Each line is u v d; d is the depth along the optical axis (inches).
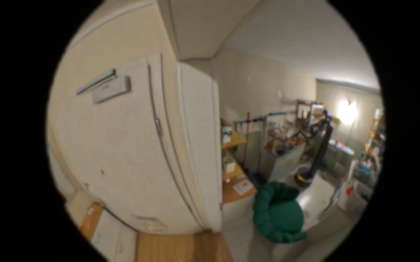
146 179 18.25
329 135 40.94
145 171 17.53
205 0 2.09
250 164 77.64
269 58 50.87
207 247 30.40
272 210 36.70
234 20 3.86
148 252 19.15
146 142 15.72
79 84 6.95
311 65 40.24
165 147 17.99
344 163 40.79
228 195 36.73
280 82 59.01
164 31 10.88
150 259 15.15
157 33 10.65
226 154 32.44
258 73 53.09
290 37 20.95
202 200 22.57
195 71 12.58
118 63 10.30
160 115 15.82
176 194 21.93
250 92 56.21
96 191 14.63
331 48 13.08
